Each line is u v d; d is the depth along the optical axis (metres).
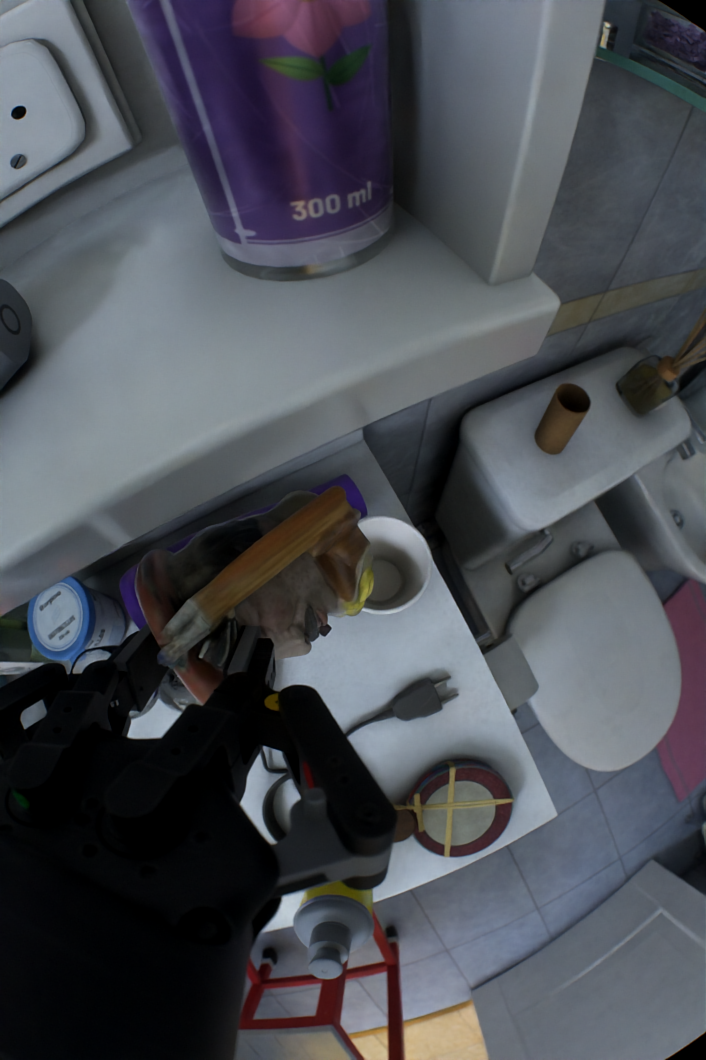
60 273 0.119
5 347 0.088
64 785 0.072
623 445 0.477
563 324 0.420
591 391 0.503
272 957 0.894
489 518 0.571
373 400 0.103
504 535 0.556
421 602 0.404
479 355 0.102
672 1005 0.291
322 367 0.091
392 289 0.096
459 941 0.890
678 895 0.631
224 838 0.067
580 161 0.193
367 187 0.078
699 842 0.845
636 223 0.272
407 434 0.531
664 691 0.662
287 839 0.074
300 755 0.097
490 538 0.604
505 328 0.095
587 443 0.483
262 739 0.118
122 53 0.071
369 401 0.102
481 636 0.550
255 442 0.097
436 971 0.857
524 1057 0.401
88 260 0.118
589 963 0.631
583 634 0.720
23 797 0.061
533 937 0.854
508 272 0.091
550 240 0.275
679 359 0.392
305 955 0.923
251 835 0.070
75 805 0.069
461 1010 0.776
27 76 0.053
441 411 0.511
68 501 0.089
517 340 0.102
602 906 0.832
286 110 0.053
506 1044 0.483
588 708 0.679
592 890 0.879
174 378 0.095
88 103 0.078
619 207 0.247
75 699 0.098
